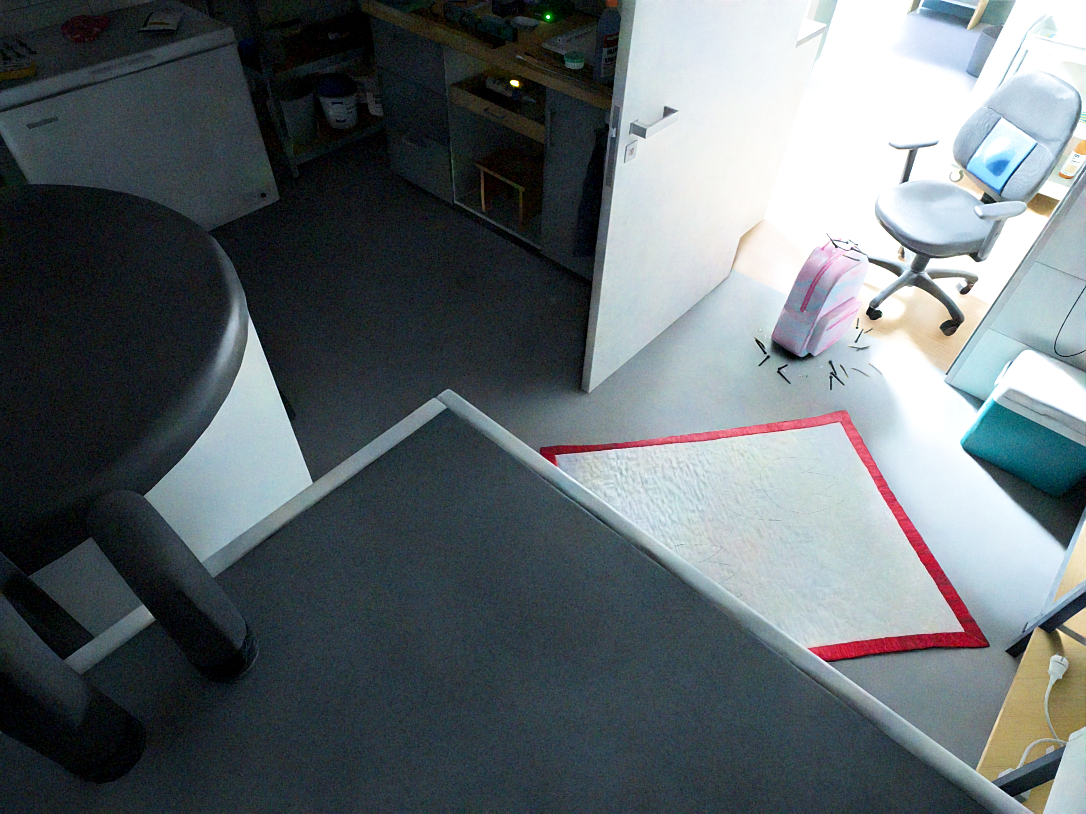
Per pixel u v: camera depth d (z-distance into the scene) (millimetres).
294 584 494
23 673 326
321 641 466
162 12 2801
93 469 529
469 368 2719
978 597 2101
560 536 527
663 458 2430
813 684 455
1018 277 2347
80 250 693
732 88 2219
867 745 430
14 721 328
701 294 3013
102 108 2643
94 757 380
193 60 2799
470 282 3094
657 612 487
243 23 3470
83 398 563
